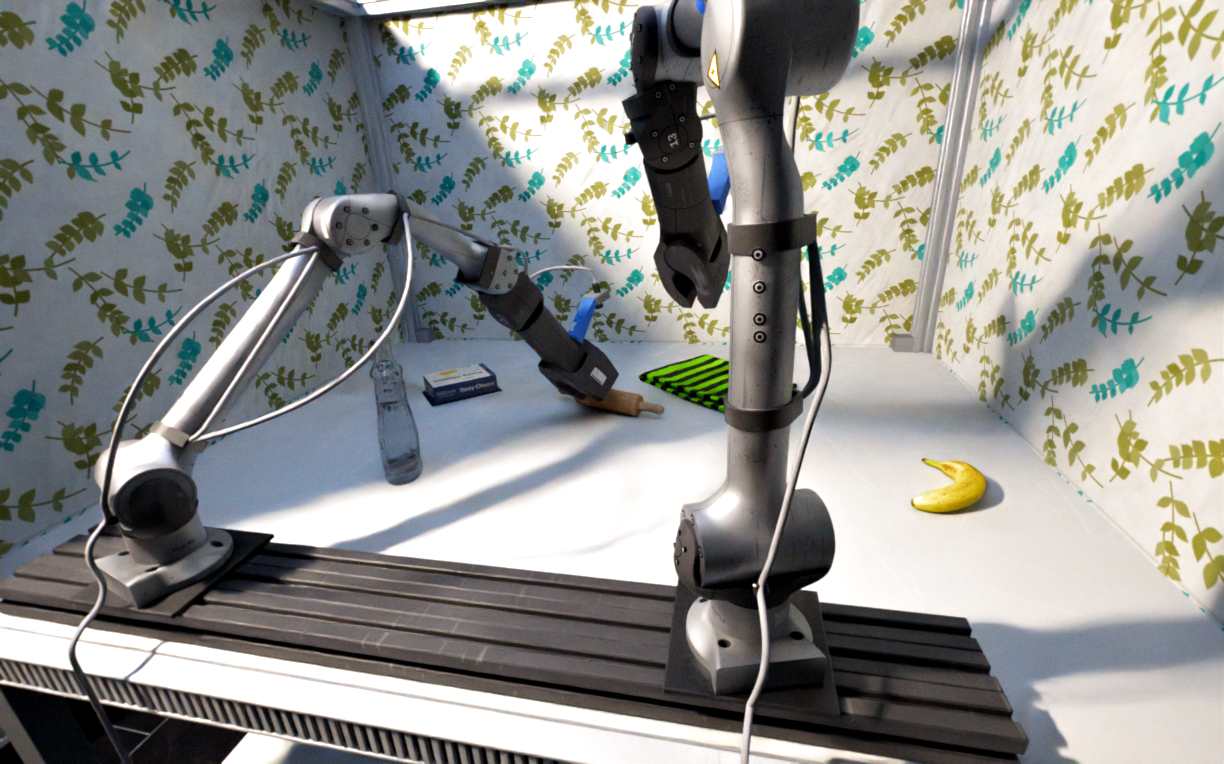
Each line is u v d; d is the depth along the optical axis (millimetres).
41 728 719
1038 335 851
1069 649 510
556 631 505
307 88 1198
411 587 569
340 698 500
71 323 783
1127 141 673
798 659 424
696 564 419
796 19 299
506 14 1258
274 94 1113
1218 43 550
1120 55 691
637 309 1448
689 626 482
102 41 809
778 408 384
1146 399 627
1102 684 475
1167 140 611
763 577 412
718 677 424
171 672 536
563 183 1369
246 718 516
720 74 323
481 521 743
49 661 555
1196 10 578
